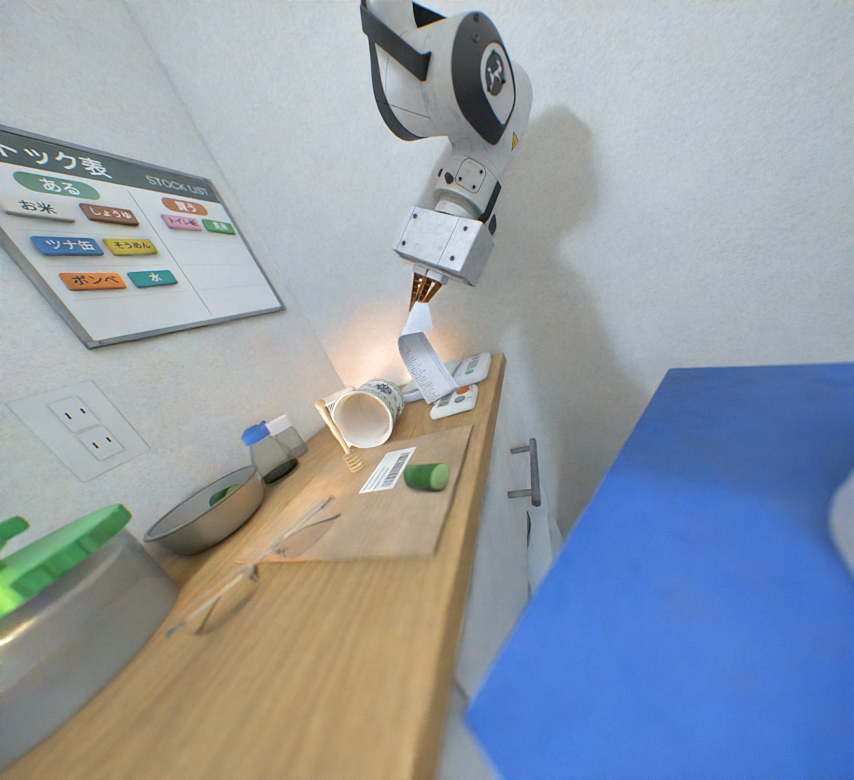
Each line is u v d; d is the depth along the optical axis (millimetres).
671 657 109
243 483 355
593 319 547
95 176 422
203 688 179
